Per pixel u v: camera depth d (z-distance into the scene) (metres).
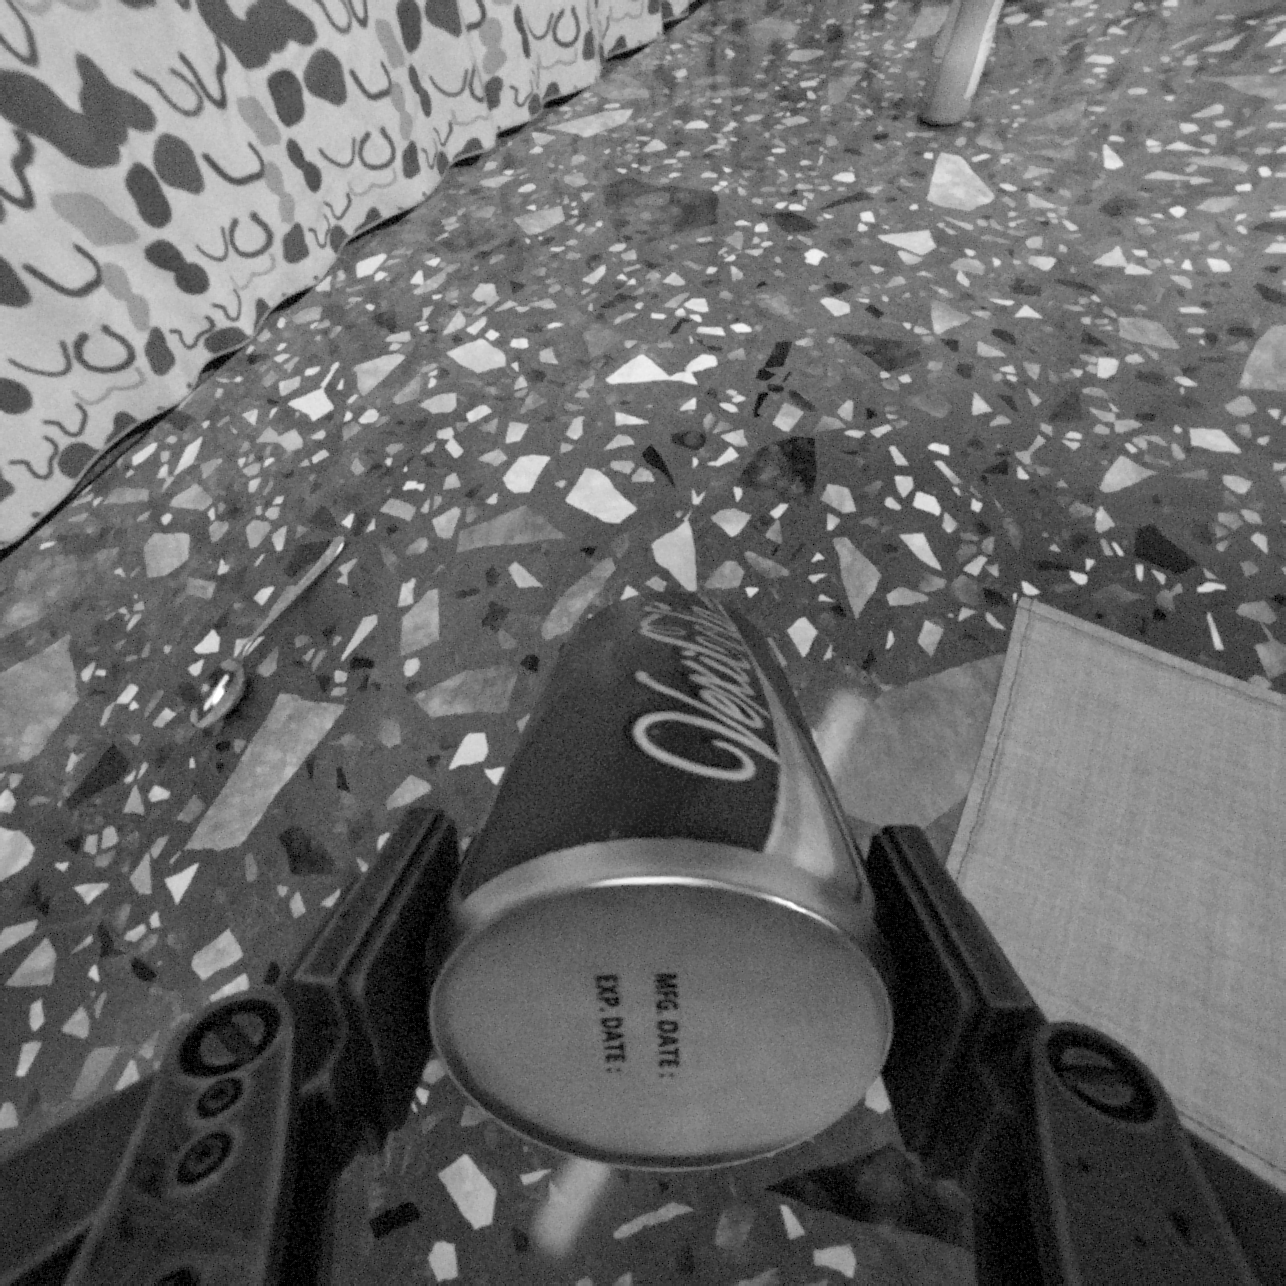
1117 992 0.218
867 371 0.386
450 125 0.570
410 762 0.296
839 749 0.279
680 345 0.412
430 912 0.086
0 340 0.365
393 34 0.479
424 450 0.391
